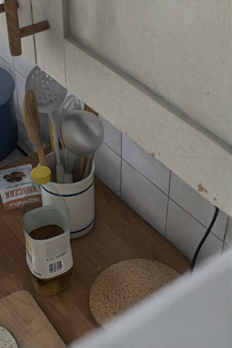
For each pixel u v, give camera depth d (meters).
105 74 0.530
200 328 0.092
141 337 0.090
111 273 1.115
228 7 0.386
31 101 1.050
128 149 1.184
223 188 0.455
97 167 1.328
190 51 0.435
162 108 0.479
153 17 0.454
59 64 0.595
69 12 0.554
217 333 0.091
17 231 1.210
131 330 0.091
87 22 0.535
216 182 0.459
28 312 1.035
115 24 0.500
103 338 0.091
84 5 0.528
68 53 0.571
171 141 0.487
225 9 0.389
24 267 1.137
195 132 0.456
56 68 0.604
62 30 0.562
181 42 0.439
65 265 1.048
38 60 0.631
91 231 1.212
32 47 0.630
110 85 0.531
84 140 1.007
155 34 0.461
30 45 0.632
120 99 0.527
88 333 1.024
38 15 0.590
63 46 0.574
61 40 0.572
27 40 0.633
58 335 1.001
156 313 0.094
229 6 0.385
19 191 1.278
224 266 0.102
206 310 0.094
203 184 0.475
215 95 0.431
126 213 1.253
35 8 0.589
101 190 1.308
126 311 1.049
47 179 0.936
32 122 1.053
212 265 0.102
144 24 0.467
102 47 0.531
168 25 0.443
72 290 1.096
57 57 0.592
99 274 1.115
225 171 0.445
